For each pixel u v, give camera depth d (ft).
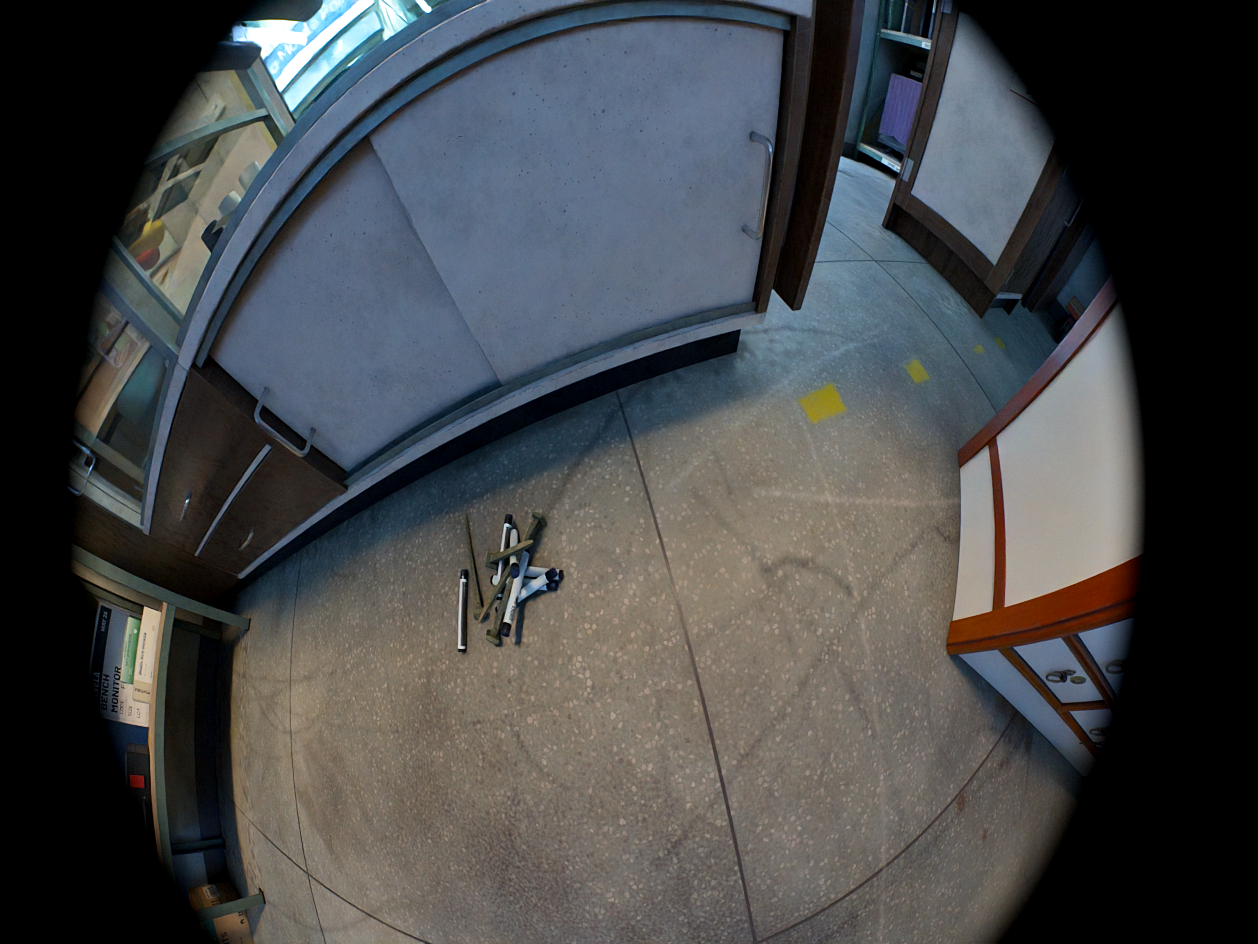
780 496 1.093
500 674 1.041
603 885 0.658
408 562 1.331
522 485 1.358
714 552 1.070
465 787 0.869
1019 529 0.409
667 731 0.863
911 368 1.171
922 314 1.318
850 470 1.057
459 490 1.431
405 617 1.212
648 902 0.605
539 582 1.083
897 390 1.142
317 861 0.650
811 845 0.562
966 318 1.221
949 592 0.723
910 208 1.434
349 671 1.146
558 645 1.051
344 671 1.150
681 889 0.609
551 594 1.133
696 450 1.250
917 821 0.427
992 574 0.512
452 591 1.219
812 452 1.131
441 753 0.935
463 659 1.088
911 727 0.601
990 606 0.481
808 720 0.758
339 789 0.870
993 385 0.951
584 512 1.242
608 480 1.277
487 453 1.484
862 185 2.525
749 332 1.472
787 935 0.416
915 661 0.691
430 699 1.036
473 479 1.438
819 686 0.792
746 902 0.530
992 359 1.018
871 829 0.502
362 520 1.536
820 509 1.032
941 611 0.713
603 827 0.757
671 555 1.101
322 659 1.203
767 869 0.571
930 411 1.043
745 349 1.426
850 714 0.716
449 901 0.640
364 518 1.538
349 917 0.512
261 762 0.925
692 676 0.920
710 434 1.266
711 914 0.539
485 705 0.999
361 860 0.698
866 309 1.413
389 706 1.044
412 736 0.976
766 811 0.669
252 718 1.091
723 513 1.120
